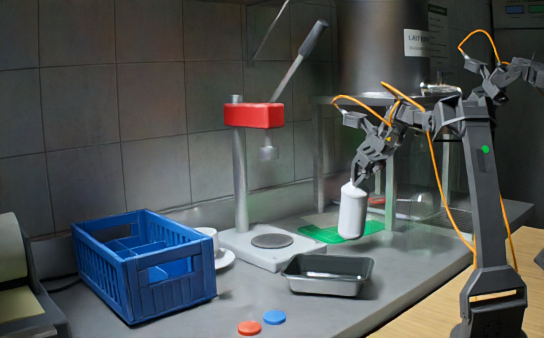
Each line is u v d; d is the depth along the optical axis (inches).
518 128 98.33
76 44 41.21
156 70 47.22
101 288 35.62
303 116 61.79
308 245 45.65
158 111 47.95
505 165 102.16
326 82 64.03
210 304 36.10
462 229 49.05
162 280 33.53
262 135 57.54
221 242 47.69
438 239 48.47
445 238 48.61
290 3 53.28
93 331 31.30
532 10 90.50
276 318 32.88
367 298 36.08
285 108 59.55
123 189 46.26
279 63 58.07
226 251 45.87
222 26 51.89
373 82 53.09
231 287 39.25
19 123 38.51
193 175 51.65
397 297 35.84
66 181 42.15
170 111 48.88
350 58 54.62
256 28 55.09
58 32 39.85
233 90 53.94
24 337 23.51
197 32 49.86
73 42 40.98
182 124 50.03
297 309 34.91
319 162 59.45
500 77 39.50
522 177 99.00
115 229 44.41
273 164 59.24
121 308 32.49
